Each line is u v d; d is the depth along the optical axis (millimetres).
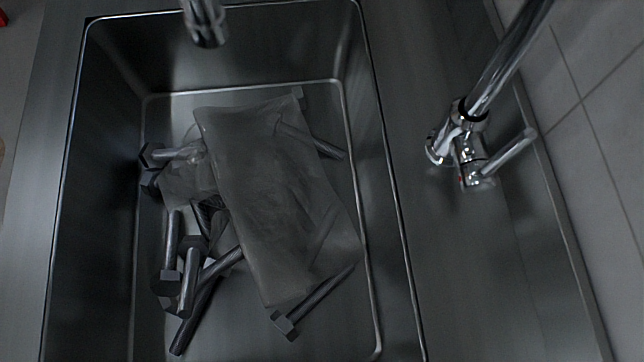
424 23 533
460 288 406
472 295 403
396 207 438
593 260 328
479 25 460
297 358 532
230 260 512
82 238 464
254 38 595
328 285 548
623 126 284
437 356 382
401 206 438
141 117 660
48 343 385
